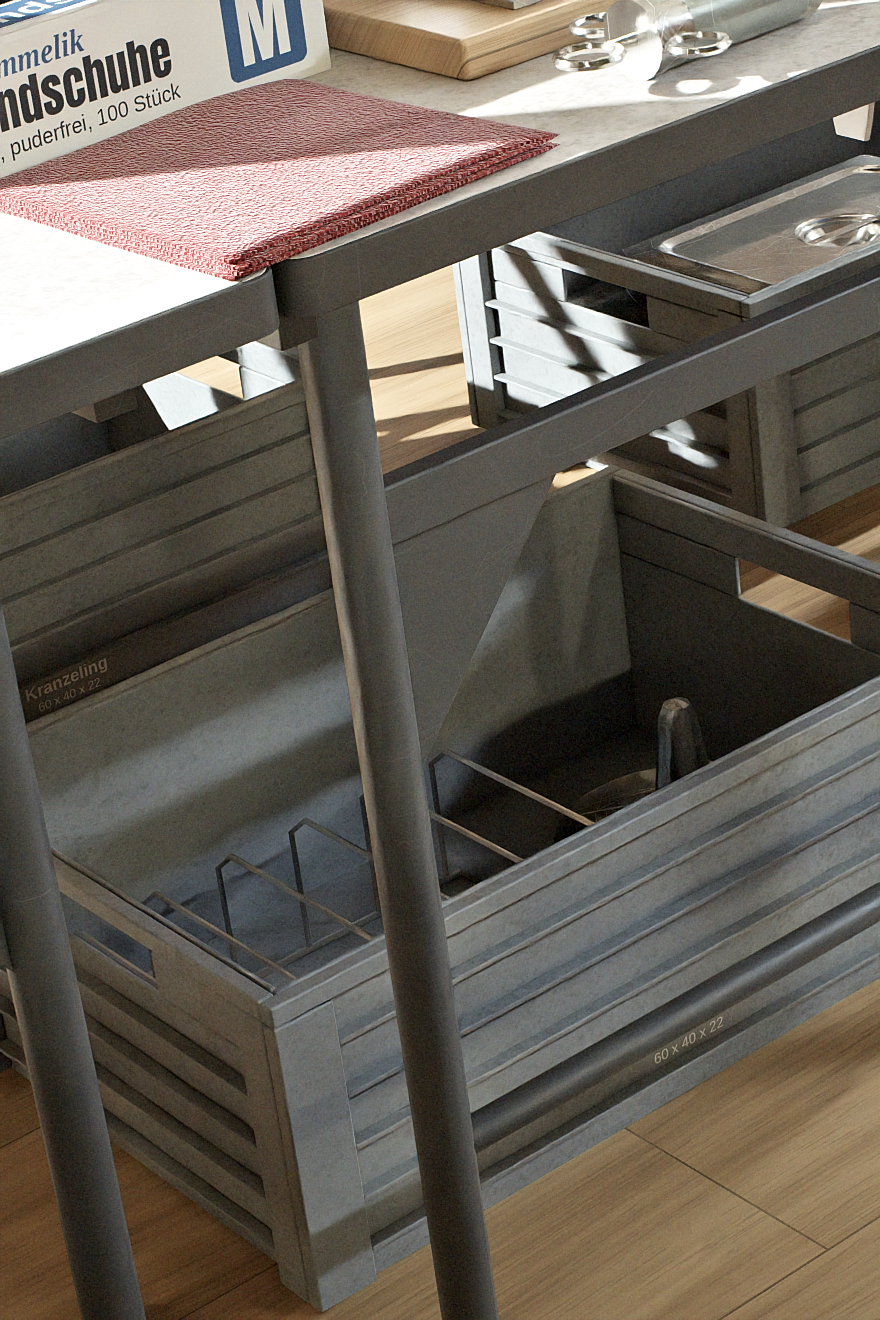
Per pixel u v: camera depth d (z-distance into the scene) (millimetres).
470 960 1818
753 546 2195
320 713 2191
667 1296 1808
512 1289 1830
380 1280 1852
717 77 1383
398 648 1480
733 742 2300
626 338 2740
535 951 1853
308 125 1360
